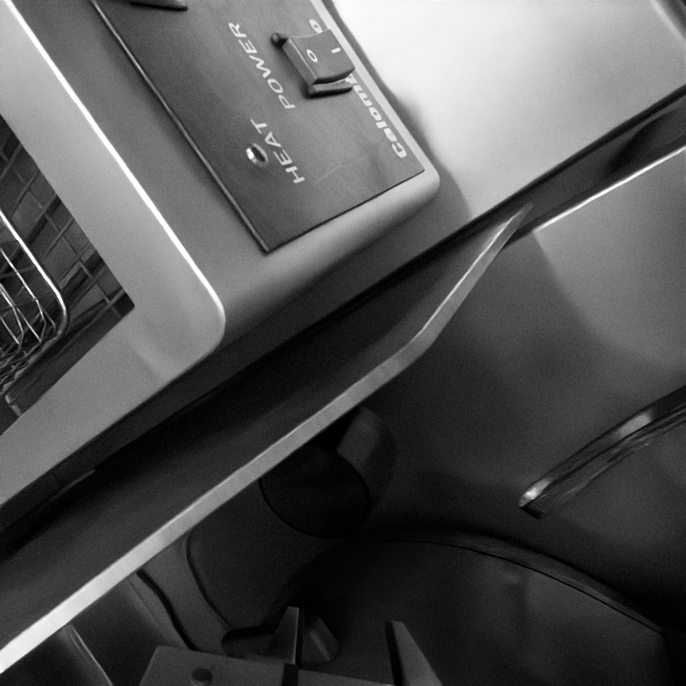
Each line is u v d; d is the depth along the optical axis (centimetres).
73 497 53.0
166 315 16.1
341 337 30.4
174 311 15.9
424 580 35.5
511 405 36.5
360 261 38.3
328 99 25.7
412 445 41.6
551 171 30.9
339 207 21.5
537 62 29.8
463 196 33.3
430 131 33.0
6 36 15.4
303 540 51.5
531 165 31.2
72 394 20.2
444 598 33.8
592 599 33.9
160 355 16.9
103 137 15.0
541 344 34.2
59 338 24.3
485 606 32.9
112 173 15.2
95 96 15.4
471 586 34.3
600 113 29.4
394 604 34.4
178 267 15.2
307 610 37.8
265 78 22.5
